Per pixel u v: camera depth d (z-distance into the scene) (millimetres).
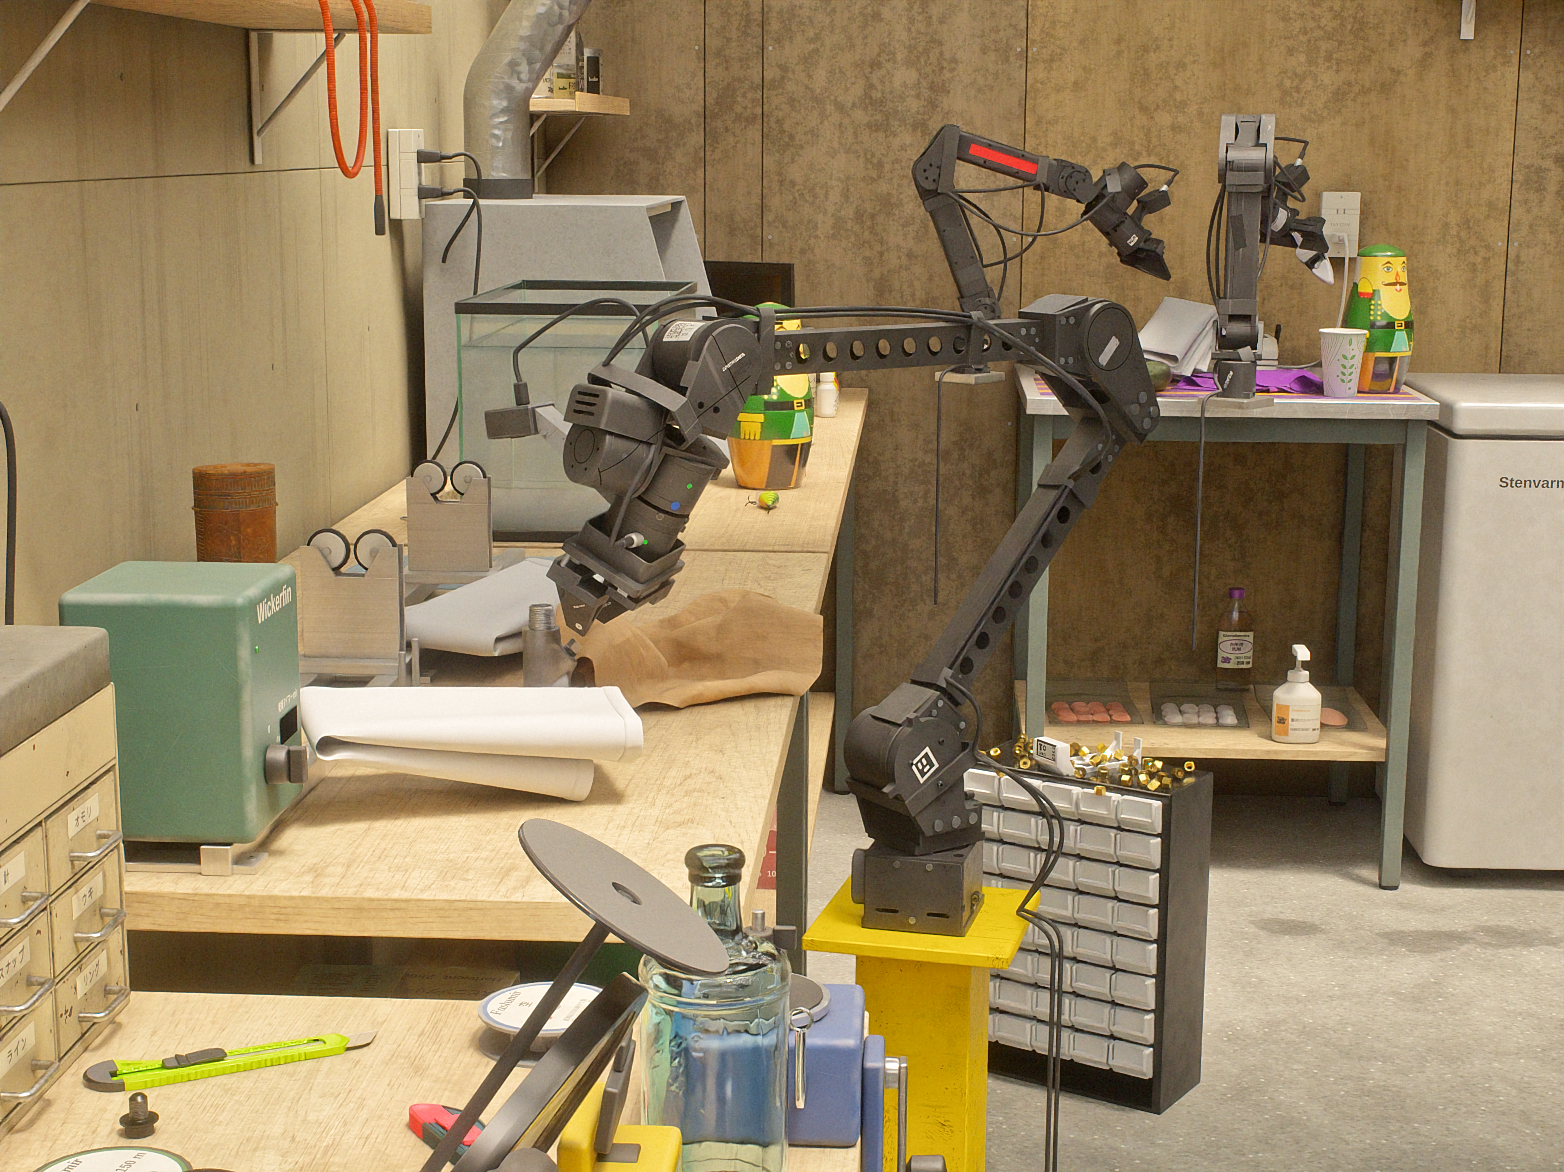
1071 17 4335
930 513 4527
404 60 3232
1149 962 3040
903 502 4526
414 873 1514
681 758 1799
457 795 1694
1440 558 3948
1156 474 4488
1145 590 4532
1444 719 3973
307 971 2437
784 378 3133
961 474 4509
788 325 3135
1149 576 4527
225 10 2109
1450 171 4350
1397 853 4010
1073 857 3097
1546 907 3941
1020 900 2054
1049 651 4566
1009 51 4353
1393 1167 2938
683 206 3716
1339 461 4464
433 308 3232
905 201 4416
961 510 4522
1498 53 4305
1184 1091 3153
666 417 1740
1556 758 3971
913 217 4421
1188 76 4343
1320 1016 3443
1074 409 2059
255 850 1560
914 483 4517
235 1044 1384
